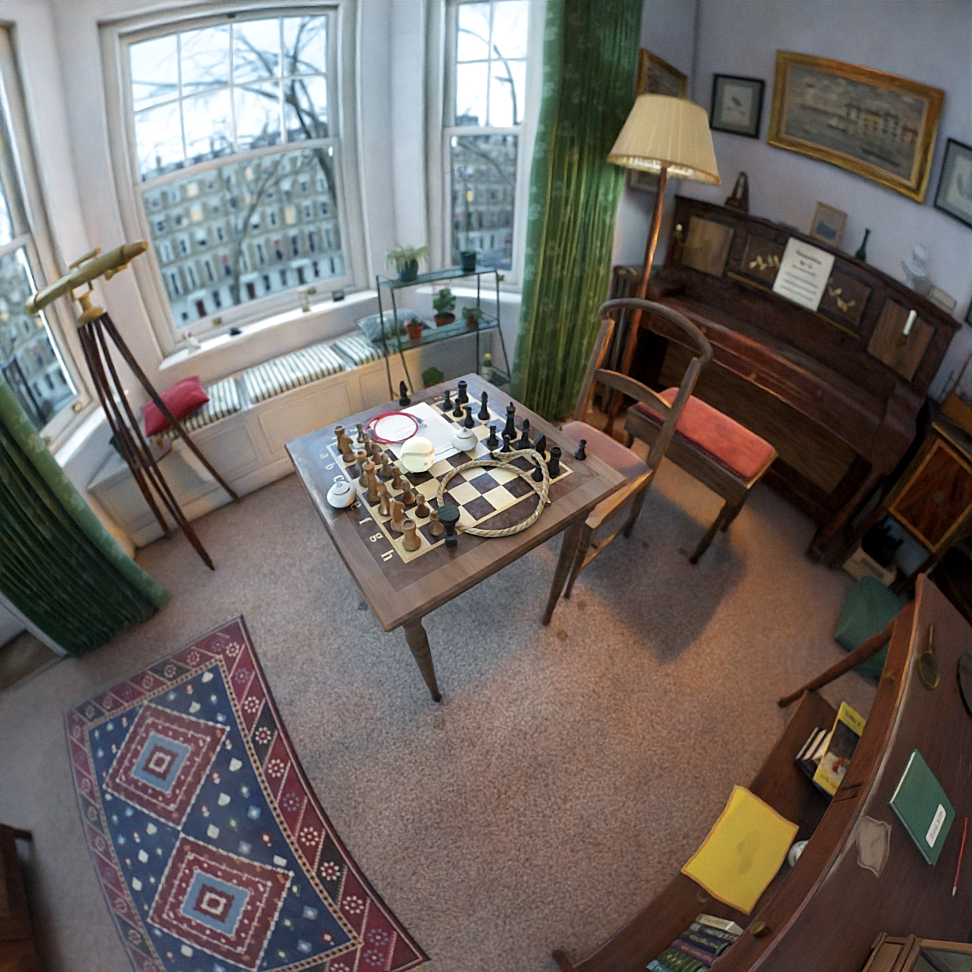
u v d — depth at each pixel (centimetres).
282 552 151.7
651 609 138.7
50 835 46.1
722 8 65.8
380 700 113.1
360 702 112.0
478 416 96.6
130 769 79.5
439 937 63.1
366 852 79.7
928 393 108.4
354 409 190.3
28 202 46.1
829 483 153.0
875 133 62.6
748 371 144.9
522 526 71.3
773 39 63.6
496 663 124.0
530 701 115.0
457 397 94.9
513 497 78.0
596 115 105.3
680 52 98.1
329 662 120.7
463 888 74.4
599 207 140.6
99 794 68.1
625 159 99.9
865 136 67.9
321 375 166.4
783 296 130.0
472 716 111.1
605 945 51.6
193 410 136.8
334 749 100.5
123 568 103.6
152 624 121.2
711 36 85.0
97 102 44.1
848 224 105.7
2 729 63.6
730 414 188.2
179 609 127.8
